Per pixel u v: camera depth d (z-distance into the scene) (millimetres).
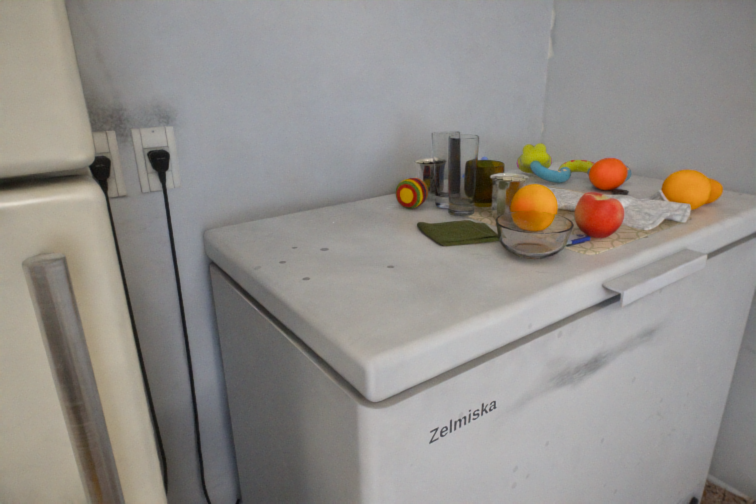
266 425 876
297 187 1164
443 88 1325
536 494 814
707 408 1171
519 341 687
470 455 679
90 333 373
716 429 1251
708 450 1261
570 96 1481
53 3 310
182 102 977
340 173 1219
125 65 907
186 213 1038
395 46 1209
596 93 1414
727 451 1328
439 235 878
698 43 1186
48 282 294
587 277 726
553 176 1226
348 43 1139
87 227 353
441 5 1251
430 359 575
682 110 1244
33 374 359
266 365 807
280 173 1131
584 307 736
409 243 864
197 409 1173
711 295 1001
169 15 924
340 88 1158
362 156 1241
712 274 975
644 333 877
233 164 1066
